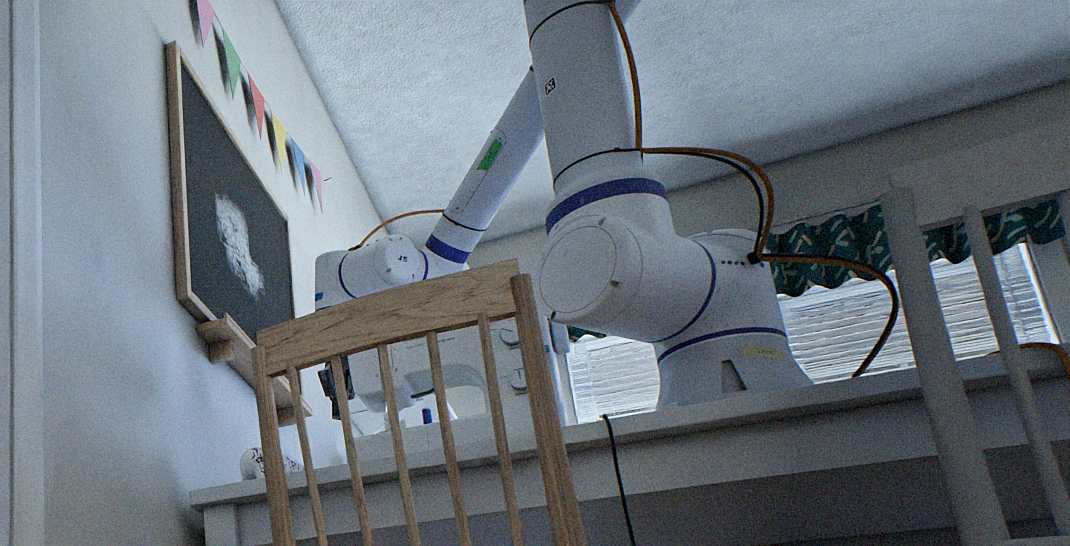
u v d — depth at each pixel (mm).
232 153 2620
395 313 1526
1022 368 1242
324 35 3504
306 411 2660
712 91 3874
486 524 2098
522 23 3505
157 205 2146
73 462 1623
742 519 2083
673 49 3663
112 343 1832
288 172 3189
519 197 4415
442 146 4074
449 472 1469
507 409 1822
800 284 4063
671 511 2028
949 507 2022
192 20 2558
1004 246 3834
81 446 1657
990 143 1288
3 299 1532
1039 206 3833
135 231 2016
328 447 3078
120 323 1878
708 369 1653
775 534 2186
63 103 1817
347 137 3997
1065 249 3831
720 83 3838
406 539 2198
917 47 3748
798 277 4073
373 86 3741
